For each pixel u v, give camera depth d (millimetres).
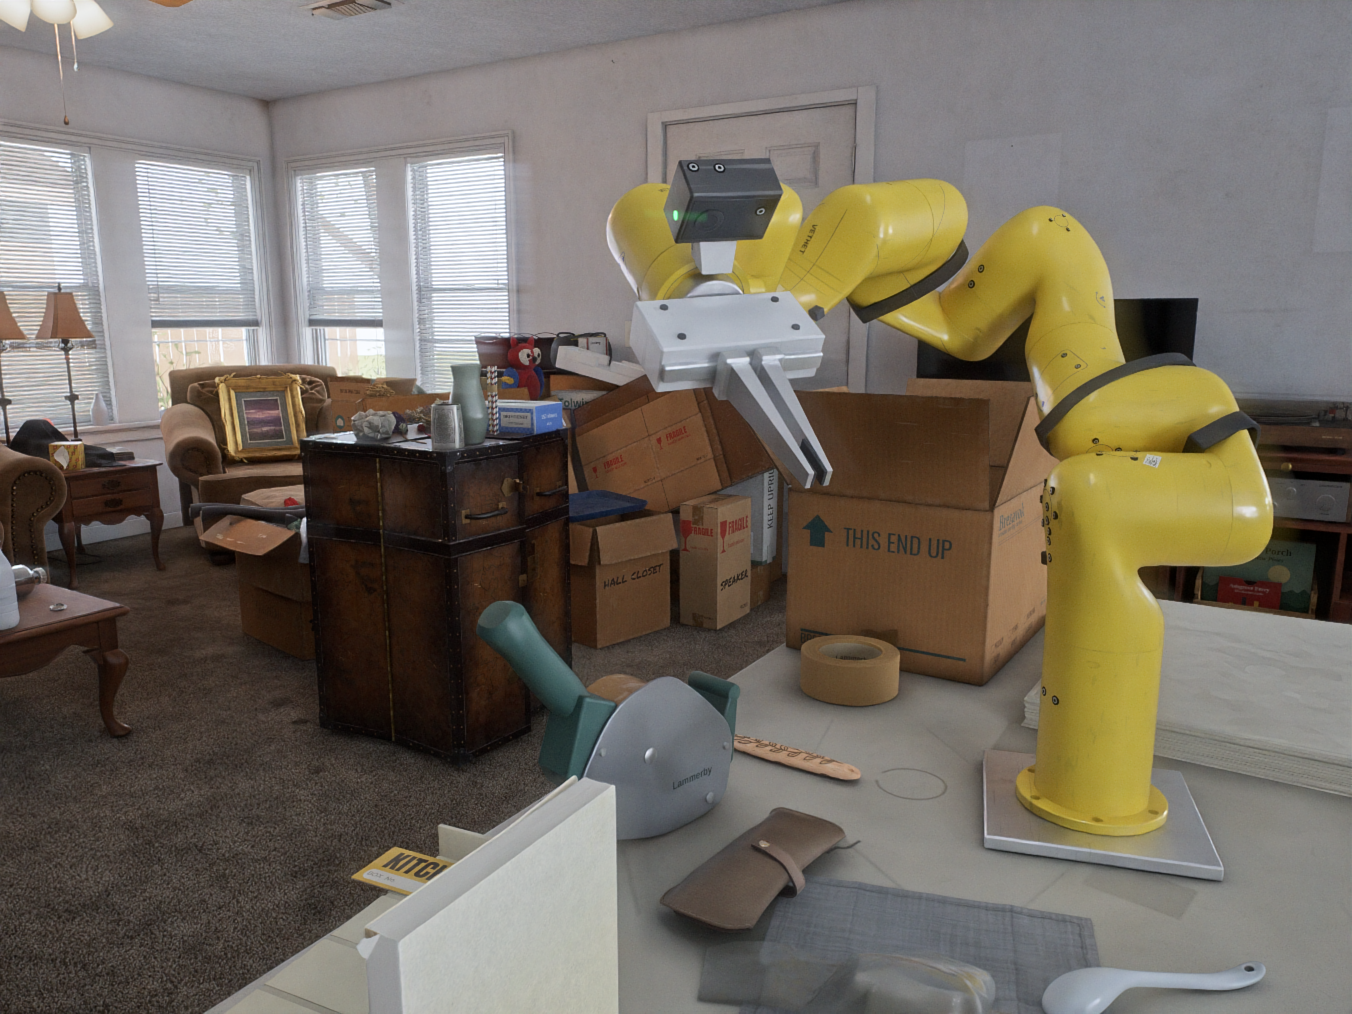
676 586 4247
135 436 5463
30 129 4872
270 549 3237
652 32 4538
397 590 2666
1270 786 954
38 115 4908
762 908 718
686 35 4490
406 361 5708
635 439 4211
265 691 3220
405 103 5416
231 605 4179
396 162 5505
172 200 5547
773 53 4292
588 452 4331
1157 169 3611
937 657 1233
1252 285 3516
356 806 2465
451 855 711
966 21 3868
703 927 735
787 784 959
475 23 4395
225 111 5742
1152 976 652
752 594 4100
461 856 707
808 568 1314
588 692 820
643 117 4671
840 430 1241
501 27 4457
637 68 4646
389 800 2494
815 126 4249
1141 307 3491
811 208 4317
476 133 5197
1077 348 919
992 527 1171
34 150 4925
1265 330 3517
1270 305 3498
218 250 5810
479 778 2614
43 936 1949
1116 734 836
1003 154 3875
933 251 952
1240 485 798
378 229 5657
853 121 4161
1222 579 3400
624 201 777
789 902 763
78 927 1975
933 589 1222
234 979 1821
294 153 5928
